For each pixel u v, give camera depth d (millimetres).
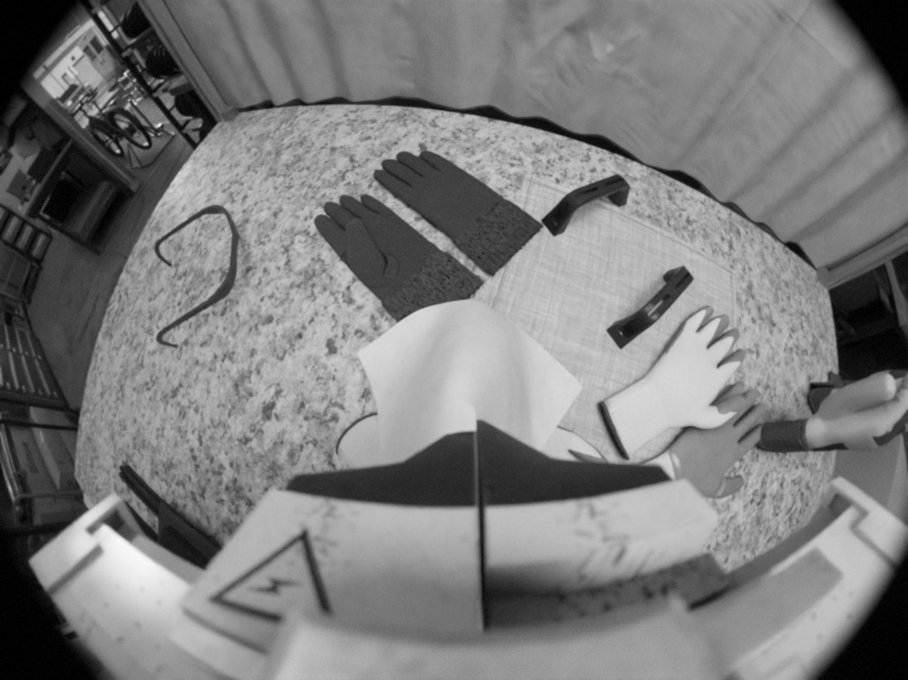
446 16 250
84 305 1288
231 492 255
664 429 257
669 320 307
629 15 184
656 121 303
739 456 235
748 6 88
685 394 255
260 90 412
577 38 247
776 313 310
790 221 306
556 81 324
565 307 311
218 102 397
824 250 297
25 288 1393
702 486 229
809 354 290
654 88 264
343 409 285
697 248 336
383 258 314
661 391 263
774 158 237
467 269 313
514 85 341
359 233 320
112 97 3257
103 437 259
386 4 246
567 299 314
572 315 309
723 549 224
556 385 281
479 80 353
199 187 382
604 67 265
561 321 307
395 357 283
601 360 295
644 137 339
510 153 375
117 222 1505
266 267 330
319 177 368
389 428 222
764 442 234
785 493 233
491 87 369
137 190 1594
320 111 418
